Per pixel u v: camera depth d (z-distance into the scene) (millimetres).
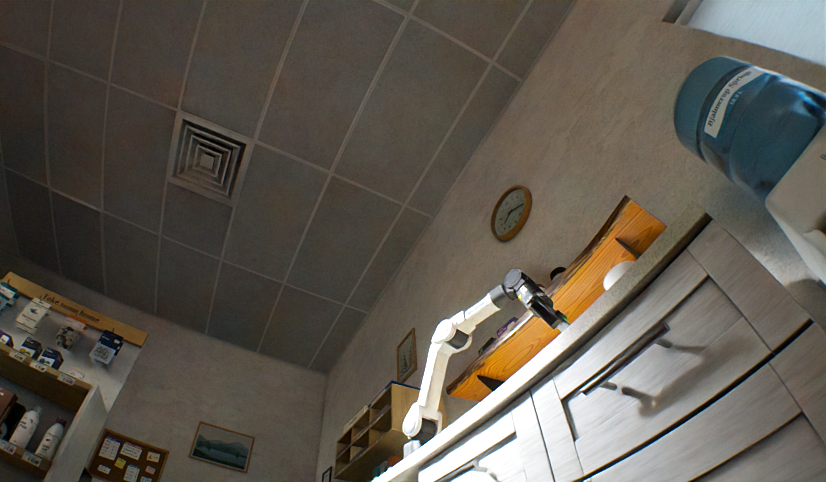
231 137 2451
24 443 781
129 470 2369
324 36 2088
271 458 3120
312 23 2035
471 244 2179
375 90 2316
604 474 363
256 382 3651
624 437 363
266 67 2185
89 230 2862
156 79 2157
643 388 374
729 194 821
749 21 907
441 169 2673
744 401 258
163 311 3516
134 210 2771
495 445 560
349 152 2573
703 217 361
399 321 2770
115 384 1298
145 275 3210
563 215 1496
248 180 2668
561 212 1515
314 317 3570
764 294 276
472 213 2319
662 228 980
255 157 2560
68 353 1259
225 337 3759
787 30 764
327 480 2848
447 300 2193
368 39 2112
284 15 1999
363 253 3111
